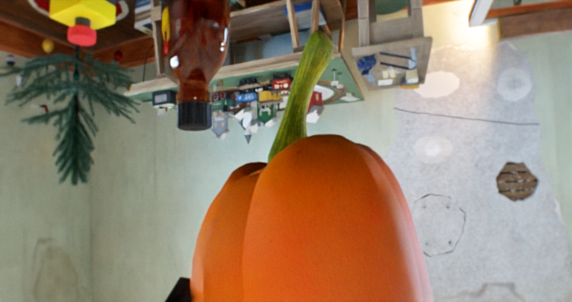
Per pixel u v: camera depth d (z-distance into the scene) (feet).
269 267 0.260
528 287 6.635
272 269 0.258
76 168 7.982
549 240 6.528
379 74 5.672
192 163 9.688
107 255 10.715
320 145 0.273
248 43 9.219
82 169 8.134
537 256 6.600
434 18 7.561
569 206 6.418
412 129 7.634
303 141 0.281
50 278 9.507
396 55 4.546
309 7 6.004
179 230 9.745
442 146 7.387
